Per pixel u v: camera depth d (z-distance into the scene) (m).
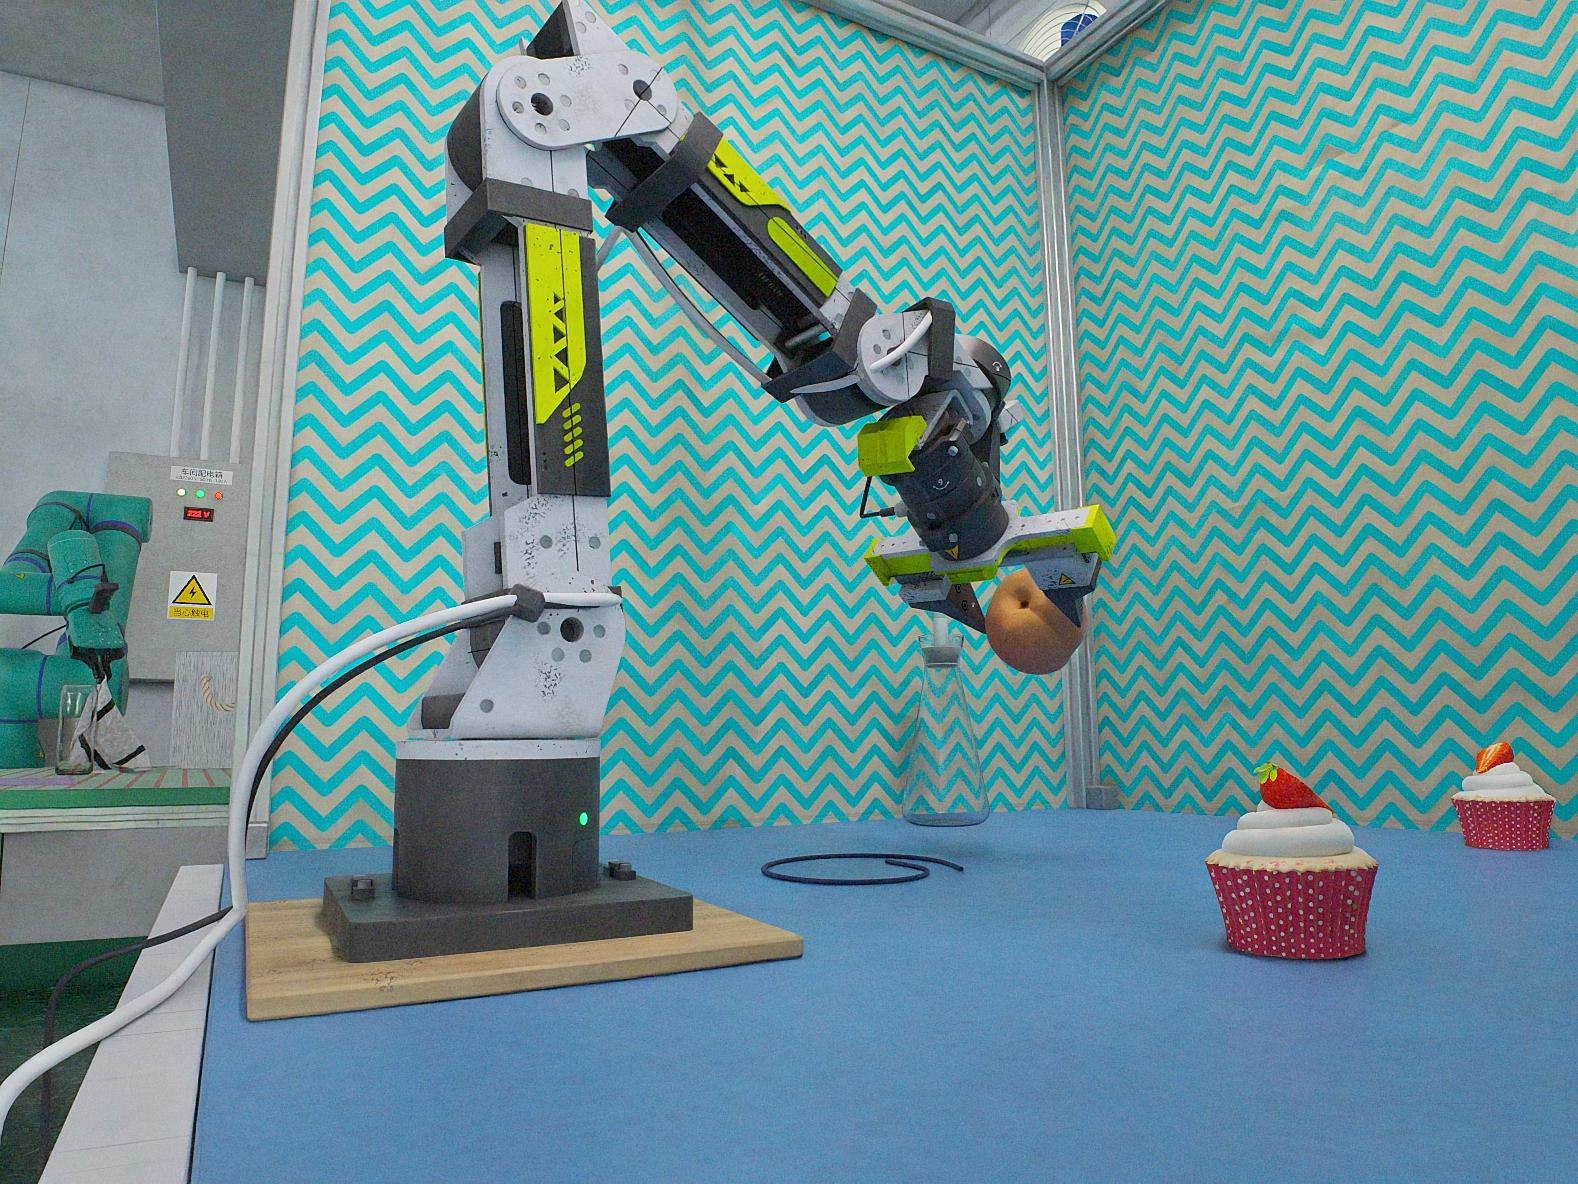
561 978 0.373
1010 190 1.317
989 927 0.484
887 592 1.138
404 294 0.918
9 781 1.630
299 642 0.839
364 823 0.845
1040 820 1.056
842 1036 0.312
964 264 1.259
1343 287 0.975
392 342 0.908
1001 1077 0.272
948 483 0.659
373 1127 0.237
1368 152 0.957
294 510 0.850
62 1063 2.510
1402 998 0.338
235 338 3.837
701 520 1.036
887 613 1.134
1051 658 0.745
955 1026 0.321
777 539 1.077
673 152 0.538
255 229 3.456
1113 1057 0.286
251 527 0.806
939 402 0.659
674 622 1.007
